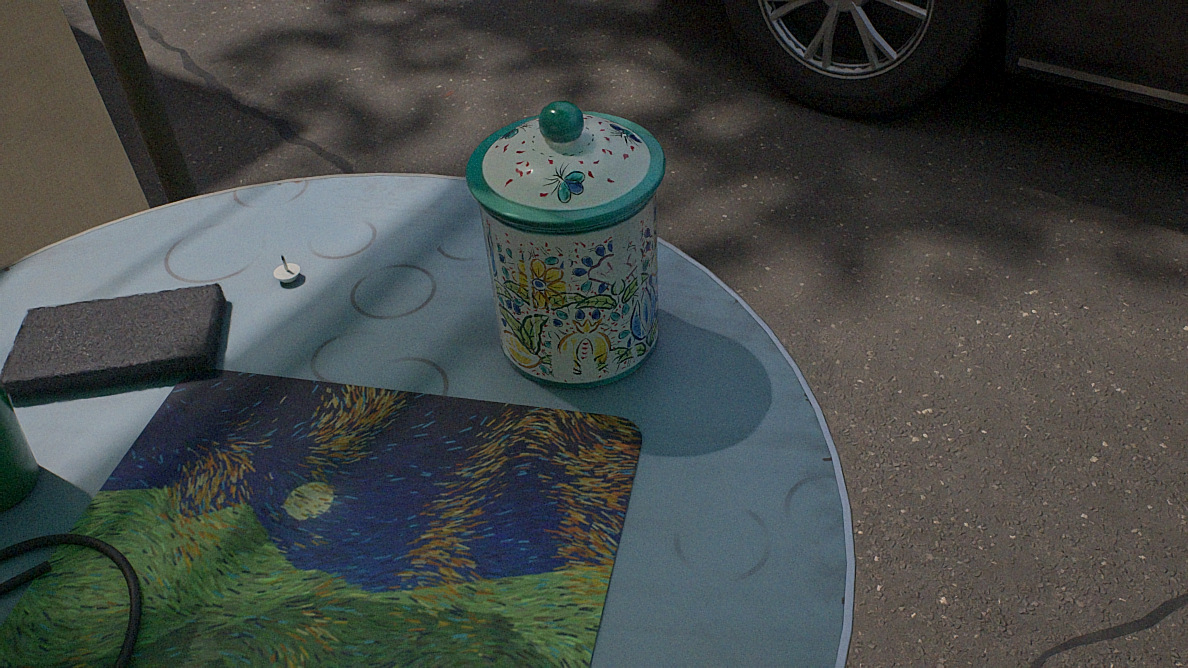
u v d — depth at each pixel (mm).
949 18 2122
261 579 639
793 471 685
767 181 2250
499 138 714
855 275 1993
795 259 2039
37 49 1386
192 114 2598
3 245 1439
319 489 691
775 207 2176
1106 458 1625
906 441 1671
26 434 746
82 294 865
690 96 2544
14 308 856
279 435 730
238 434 733
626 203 653
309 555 651
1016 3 2035
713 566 632
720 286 832
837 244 2070
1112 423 1678
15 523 685
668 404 736
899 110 2329
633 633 600
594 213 647
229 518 677
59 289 872
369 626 610
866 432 1689
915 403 1733
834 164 2287
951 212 2132
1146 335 1830
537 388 755
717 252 2069
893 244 2061
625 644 595
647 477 687
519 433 720
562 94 2584
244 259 891
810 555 634
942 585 1466
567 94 2582
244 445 725
